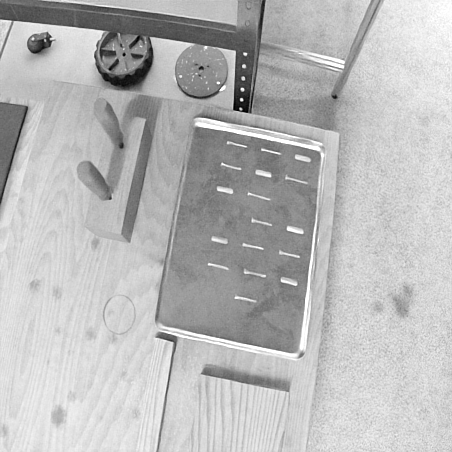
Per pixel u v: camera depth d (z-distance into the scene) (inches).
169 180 29.18
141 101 30.57
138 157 26.96
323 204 28.88
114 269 27.76
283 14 74.02
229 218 28.48
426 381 59.66
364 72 71.44
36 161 29.48
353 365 60.29
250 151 29.58
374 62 71.97
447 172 67.35
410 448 57.44
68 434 25.29
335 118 69.27
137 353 26.55
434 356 60.51
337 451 57.47
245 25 25.20
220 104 45.07
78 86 30.87
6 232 32.28
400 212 65.66
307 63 63.06
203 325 26.88
